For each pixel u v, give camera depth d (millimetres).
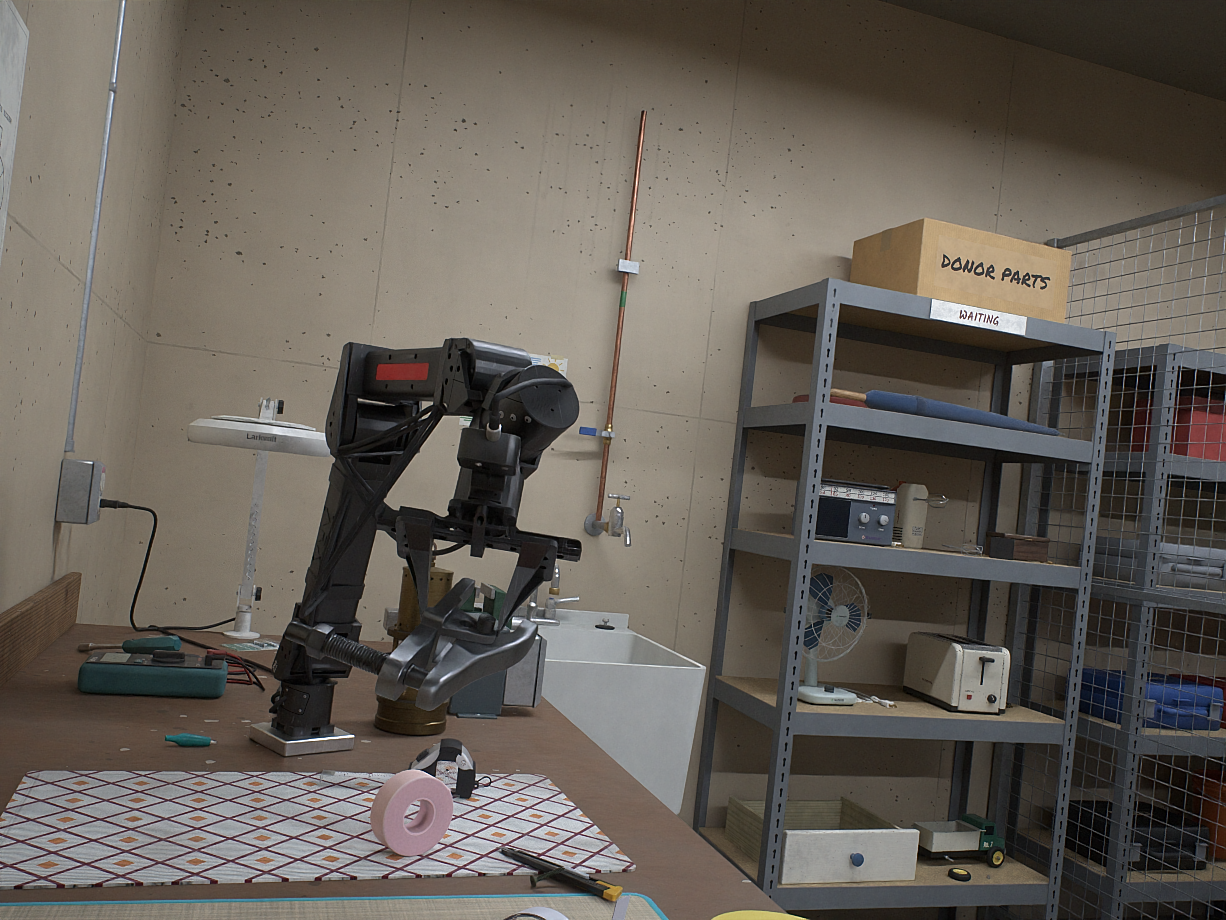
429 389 1009
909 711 2820
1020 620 3352
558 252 2903
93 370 1878
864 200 3204
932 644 2995
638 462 2987
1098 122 3477
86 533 2010
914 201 3260
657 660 2674
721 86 3049
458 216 2814
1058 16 3184
